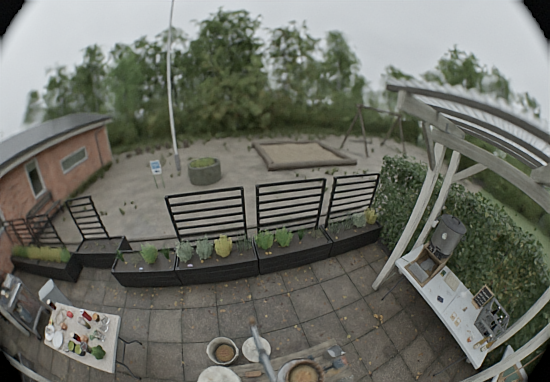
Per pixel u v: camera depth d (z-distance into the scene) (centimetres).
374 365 121.9
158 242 293.0
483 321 61.0
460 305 100.2
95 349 56.5
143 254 201.7
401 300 193.8
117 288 187.9
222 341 150.8
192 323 174.2
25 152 134.7
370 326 169.8
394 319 170.4
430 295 126.4
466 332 69.9
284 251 248.6
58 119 363.9
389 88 90.1
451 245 124.2
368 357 133.2
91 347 60.1
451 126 106.4
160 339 143.8
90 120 479.4
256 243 251.8
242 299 214.6
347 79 1586.1
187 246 224.4
